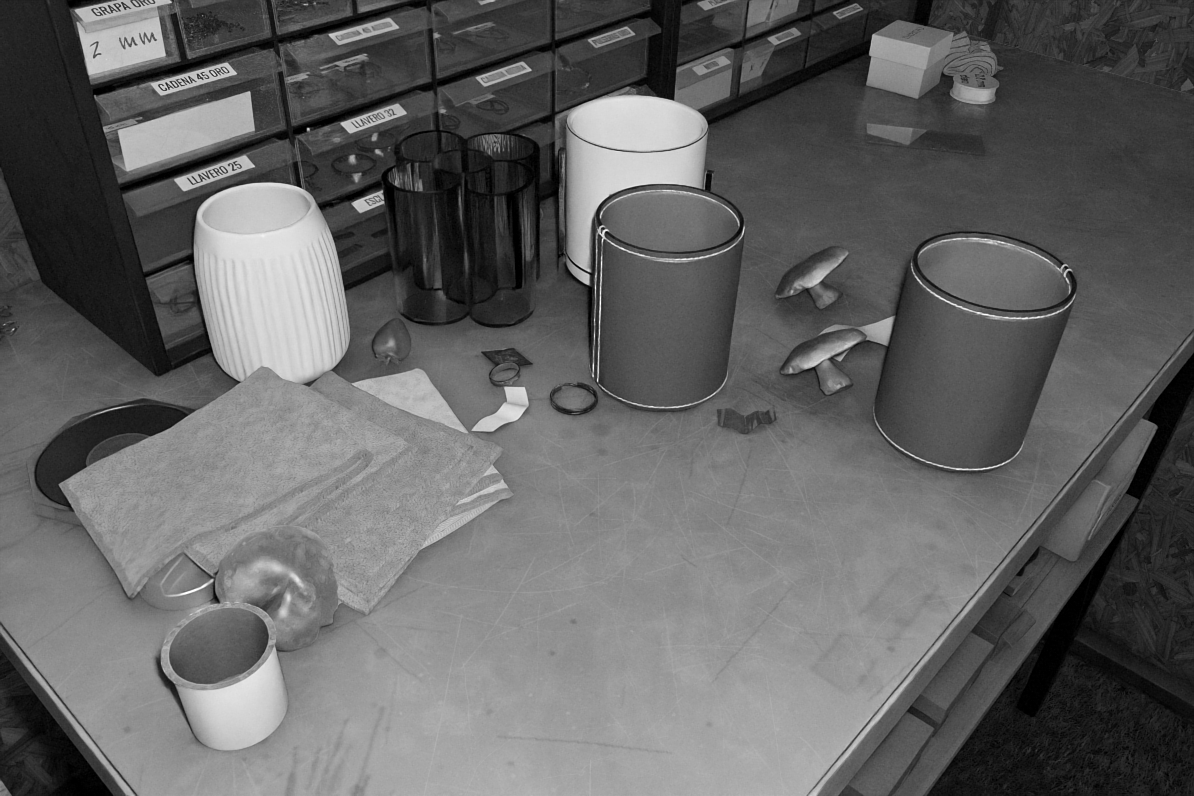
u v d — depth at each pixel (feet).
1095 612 5.242
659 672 1.559
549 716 1.492
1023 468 1.954
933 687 3.239
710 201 2.034
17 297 2.331
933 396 1.858
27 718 2.931
